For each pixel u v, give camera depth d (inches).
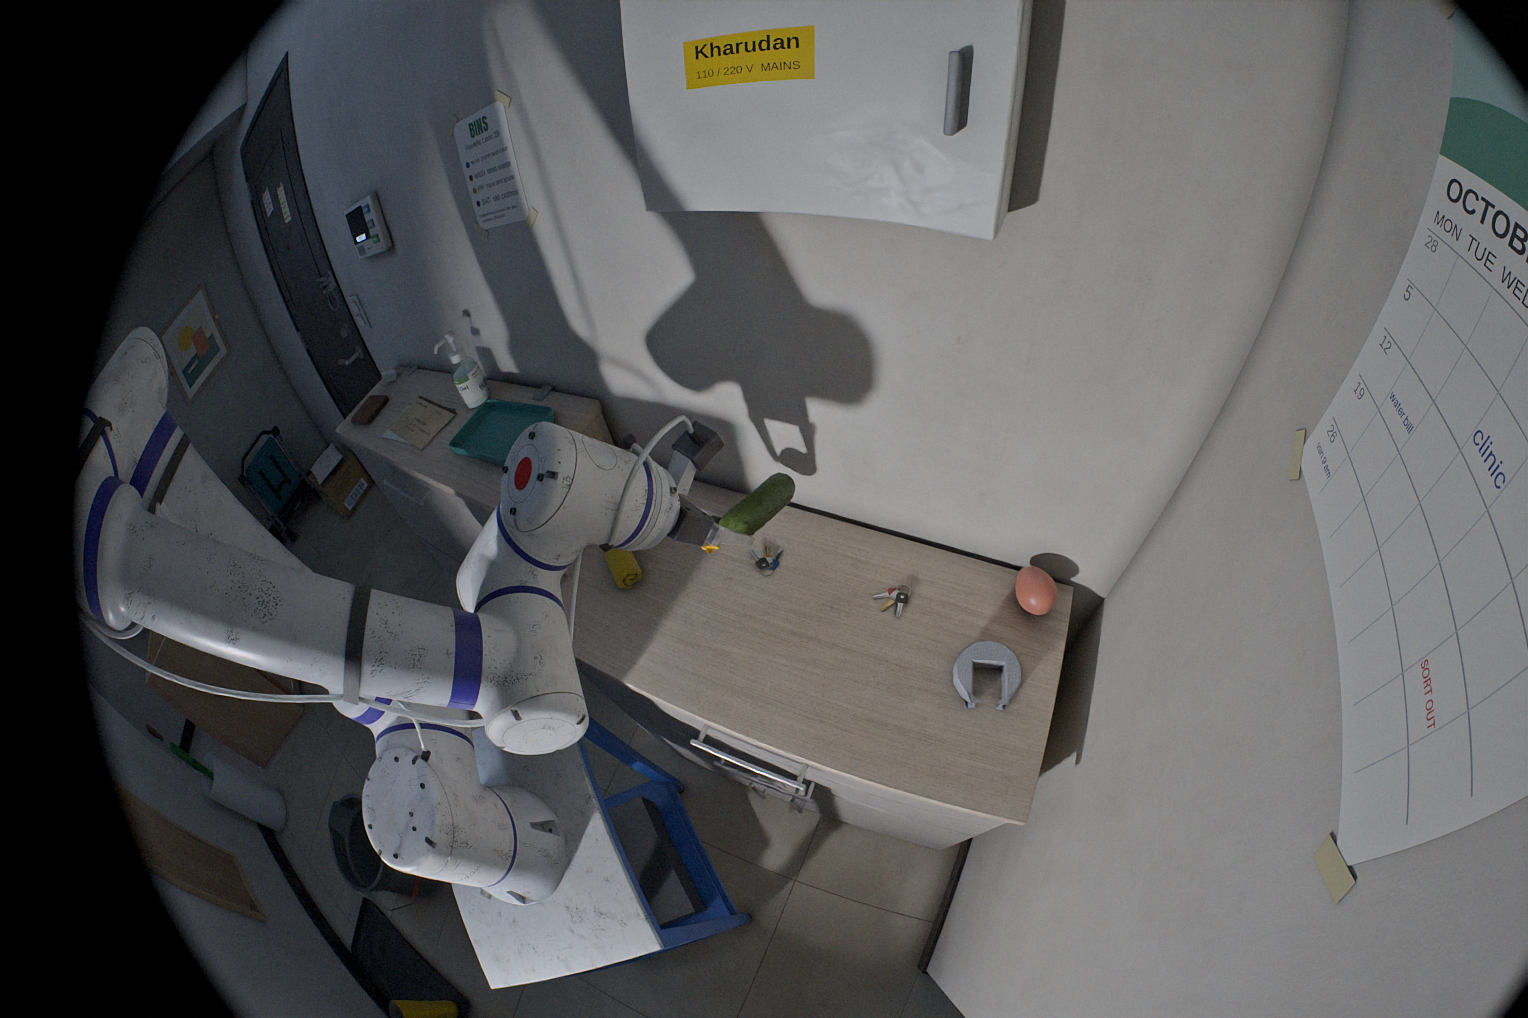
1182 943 9.50
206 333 31.04
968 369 22.88
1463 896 2.06
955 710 26.80
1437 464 5.87
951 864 48.45
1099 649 29.66
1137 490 24.55
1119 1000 10.44
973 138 12.02
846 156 13.59
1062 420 23.17
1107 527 27.24
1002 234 17.38
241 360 45.90
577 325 27.93
